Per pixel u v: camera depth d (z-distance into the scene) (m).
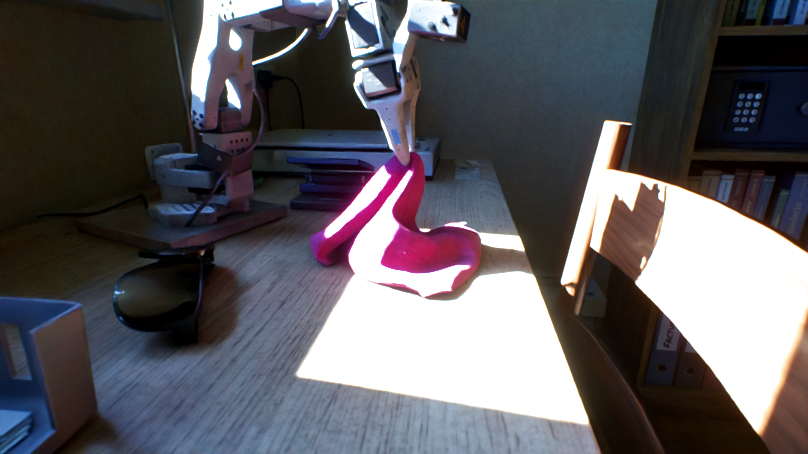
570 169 1.487
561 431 0.226
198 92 0.452
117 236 0.491
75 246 0.481
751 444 1.212
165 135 0.839
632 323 1.346
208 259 0.425
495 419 0.234
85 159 0.665
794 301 0.199
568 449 0.215
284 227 0.550
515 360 0.284
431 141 0.961
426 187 0.776
